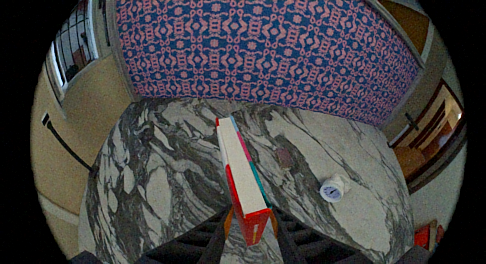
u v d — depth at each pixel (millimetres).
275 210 92
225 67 516
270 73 538
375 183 445
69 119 323
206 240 53
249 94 631
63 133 264
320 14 300
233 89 608
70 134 345
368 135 671
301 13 314
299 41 409
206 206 344
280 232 62
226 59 486
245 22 362
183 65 491
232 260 255
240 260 257
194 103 614
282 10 315
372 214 345
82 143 490
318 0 253
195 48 435
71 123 350
